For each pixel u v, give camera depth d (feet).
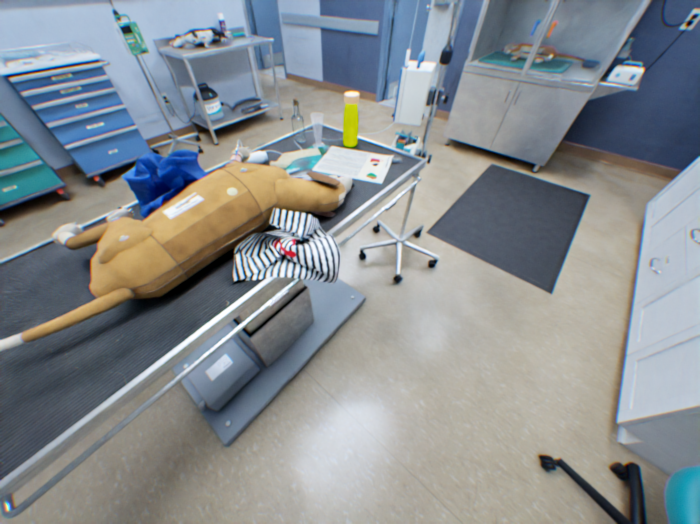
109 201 7.668
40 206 7.542
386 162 3.355
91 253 2.342
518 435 3.735
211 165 9.019
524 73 7.114
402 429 3.801
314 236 2.435
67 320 1.575
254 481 3.431
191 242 1.856
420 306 5.177
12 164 6.523
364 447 3.663
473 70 7.853
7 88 6.875
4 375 1.636
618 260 5.925
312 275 2.240
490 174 8.368
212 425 3.691
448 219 6.897
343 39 12.363
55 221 7.077
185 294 2.033
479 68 7.695
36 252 2.358
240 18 10.067
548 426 3.804
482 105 8.214
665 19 6.578
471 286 5.488
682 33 6.534
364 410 3.970
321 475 3.464
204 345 4.482
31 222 7.060
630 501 3.026
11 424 1.457
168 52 8.274
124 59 8.249
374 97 13.012
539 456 3.516
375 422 3.863
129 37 6.965
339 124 11.273
